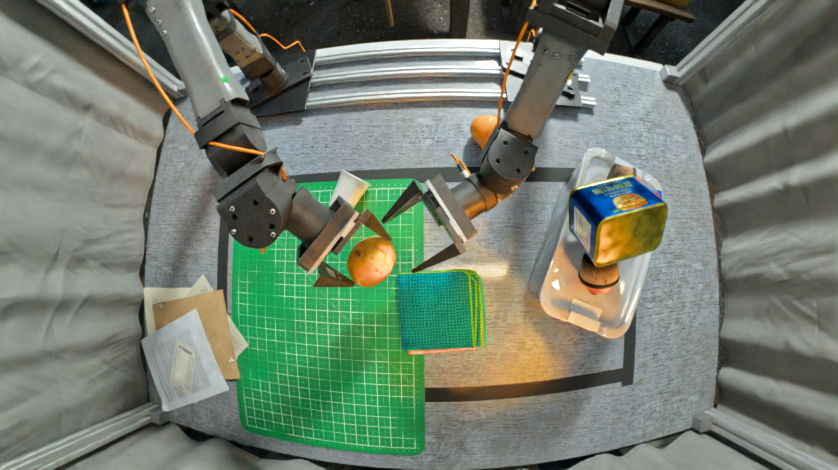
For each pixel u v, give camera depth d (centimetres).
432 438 53.4
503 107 63.7
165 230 62.5
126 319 55.0
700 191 59.1
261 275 59.6
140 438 46.0
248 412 54.8
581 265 41.7
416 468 52.3
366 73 64.5
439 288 56.6
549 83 32.5
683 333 54.1
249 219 25.9
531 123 38.6
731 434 40.7
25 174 31.3
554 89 32.8
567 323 56.1
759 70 40.0
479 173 43.8
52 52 32.9
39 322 32.9
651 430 50.8
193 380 55.9
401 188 61.3
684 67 58.5
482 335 55.4
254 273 59.7
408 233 59.9
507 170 35.1
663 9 112.5
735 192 51.5
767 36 36.1
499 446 52.5
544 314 56.7
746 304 47.5
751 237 47.8
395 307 57.7
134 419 46.7
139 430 48.6
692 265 56.4
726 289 54.0
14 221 29.1
